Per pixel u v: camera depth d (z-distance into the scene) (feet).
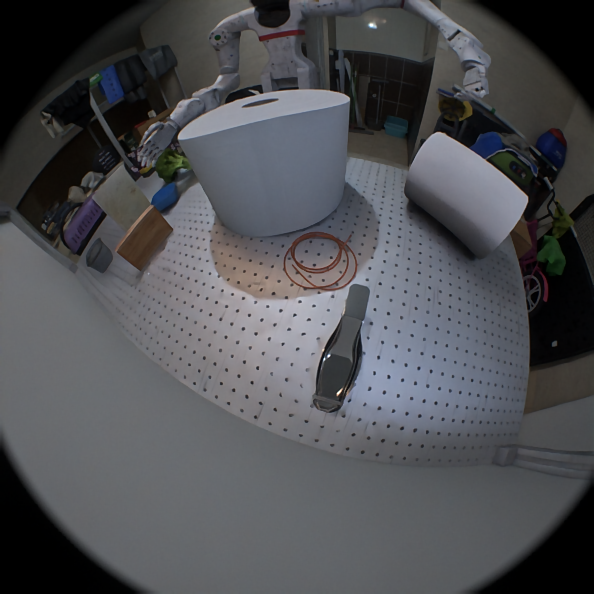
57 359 0.237
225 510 0.211
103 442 0.177
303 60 1.089
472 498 0.261
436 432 0.735
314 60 3.775
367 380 0.899
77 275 1.476
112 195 1.139
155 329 1.076
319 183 1.007
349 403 0.860
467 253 1.156
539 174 1.943
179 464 0.294
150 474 0.199
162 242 1.399
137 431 0.308
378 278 1.116
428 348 0.930
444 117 2.921
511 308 0.950
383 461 0.712
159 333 1.063
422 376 0.874
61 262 1.247
